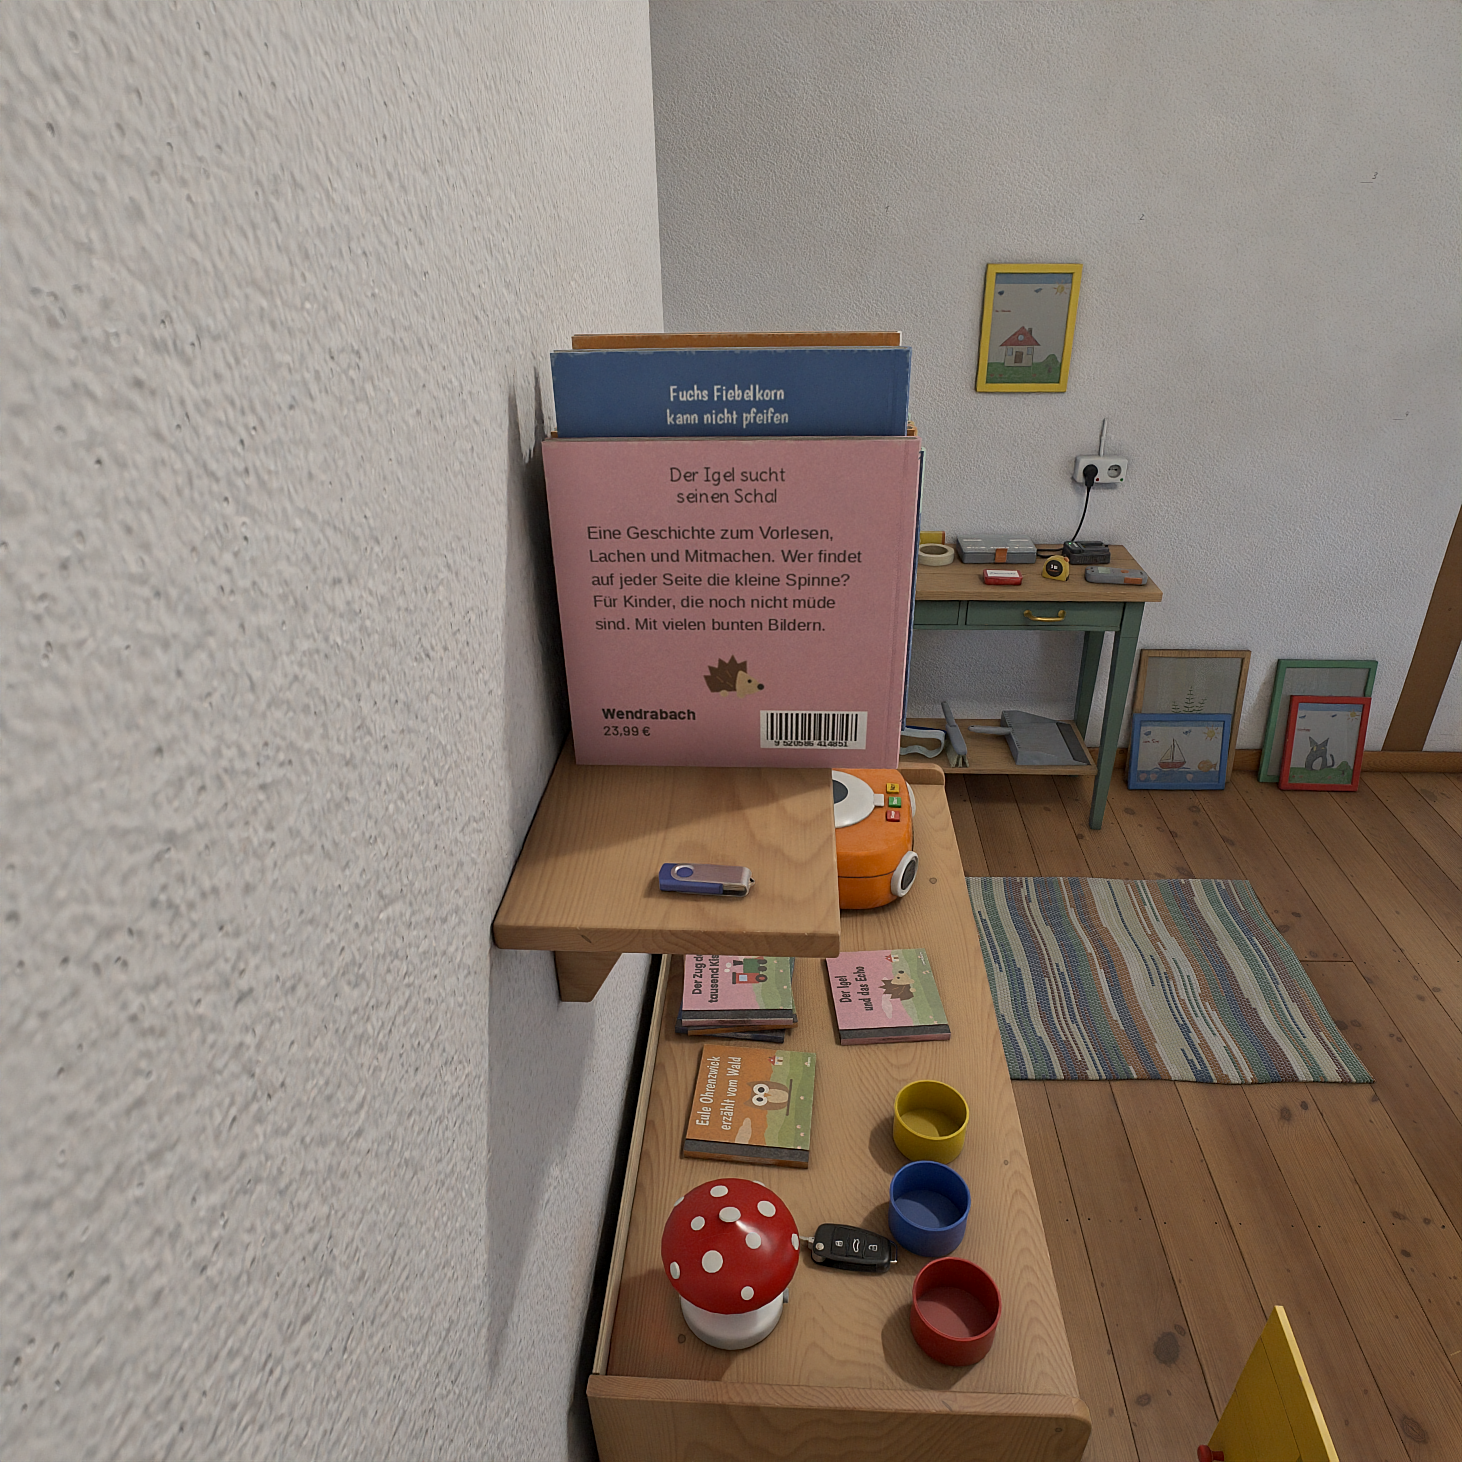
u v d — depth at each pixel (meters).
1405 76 2.280
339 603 0.378
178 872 0.278
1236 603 2.957
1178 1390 1.590
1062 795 3.119
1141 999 2.350
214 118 0.286
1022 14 2.276
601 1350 0.809
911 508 0.617
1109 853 2.855
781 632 0.663
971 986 1.207
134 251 0.253
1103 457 2.749
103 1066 0.246
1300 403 2.666
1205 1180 1.929
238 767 0.309
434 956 0.484
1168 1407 1.568
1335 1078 2.122
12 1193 0.215
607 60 0.884
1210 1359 1.631
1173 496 2.813
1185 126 2.367
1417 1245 1.790
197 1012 0.287
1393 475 2.743
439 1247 0.491
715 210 2.524
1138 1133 2.030
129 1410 0.253
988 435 2.762
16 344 0.214
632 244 1.040
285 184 0.329
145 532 0.261
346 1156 0.386
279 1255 0.333
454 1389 0.513
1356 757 3.067
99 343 0.241
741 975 1.187
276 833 0.332
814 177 2.474
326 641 0.367
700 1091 1.065
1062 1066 2.177
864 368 0.590
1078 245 2.513
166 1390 0.269
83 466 0.237
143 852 0.262
